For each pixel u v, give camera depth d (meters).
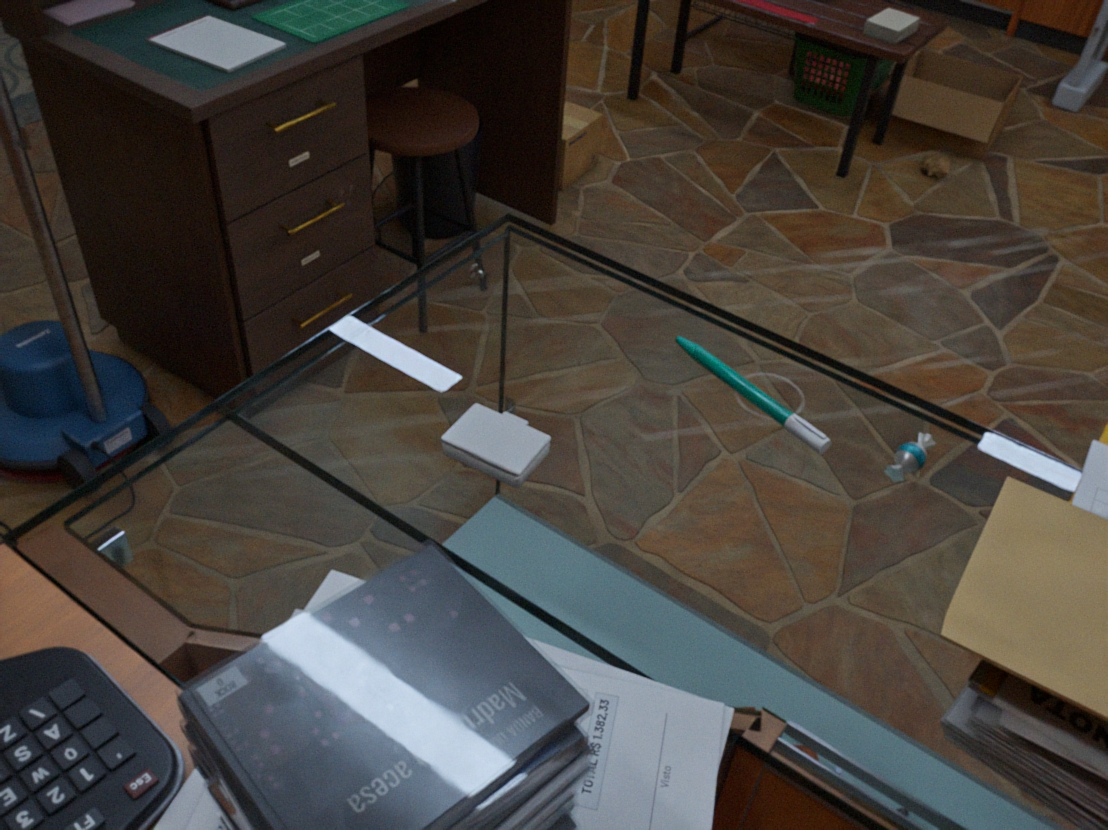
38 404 2.081
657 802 0.618
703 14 4.278
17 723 0.619
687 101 3.652
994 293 2.863
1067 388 2.567
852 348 2.635
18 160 1.681
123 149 1.968
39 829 0.576
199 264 2.025
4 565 0.730
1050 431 2.441
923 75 3.665
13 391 2.065
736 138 3.467
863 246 3.004
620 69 3.819
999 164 3.440
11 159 1.679
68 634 0.691
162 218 2.017
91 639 0.689
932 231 3.090
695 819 0.611
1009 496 0.738
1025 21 4.249
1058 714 0.608
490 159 2.986
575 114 3.146
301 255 2.132
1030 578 0.682
